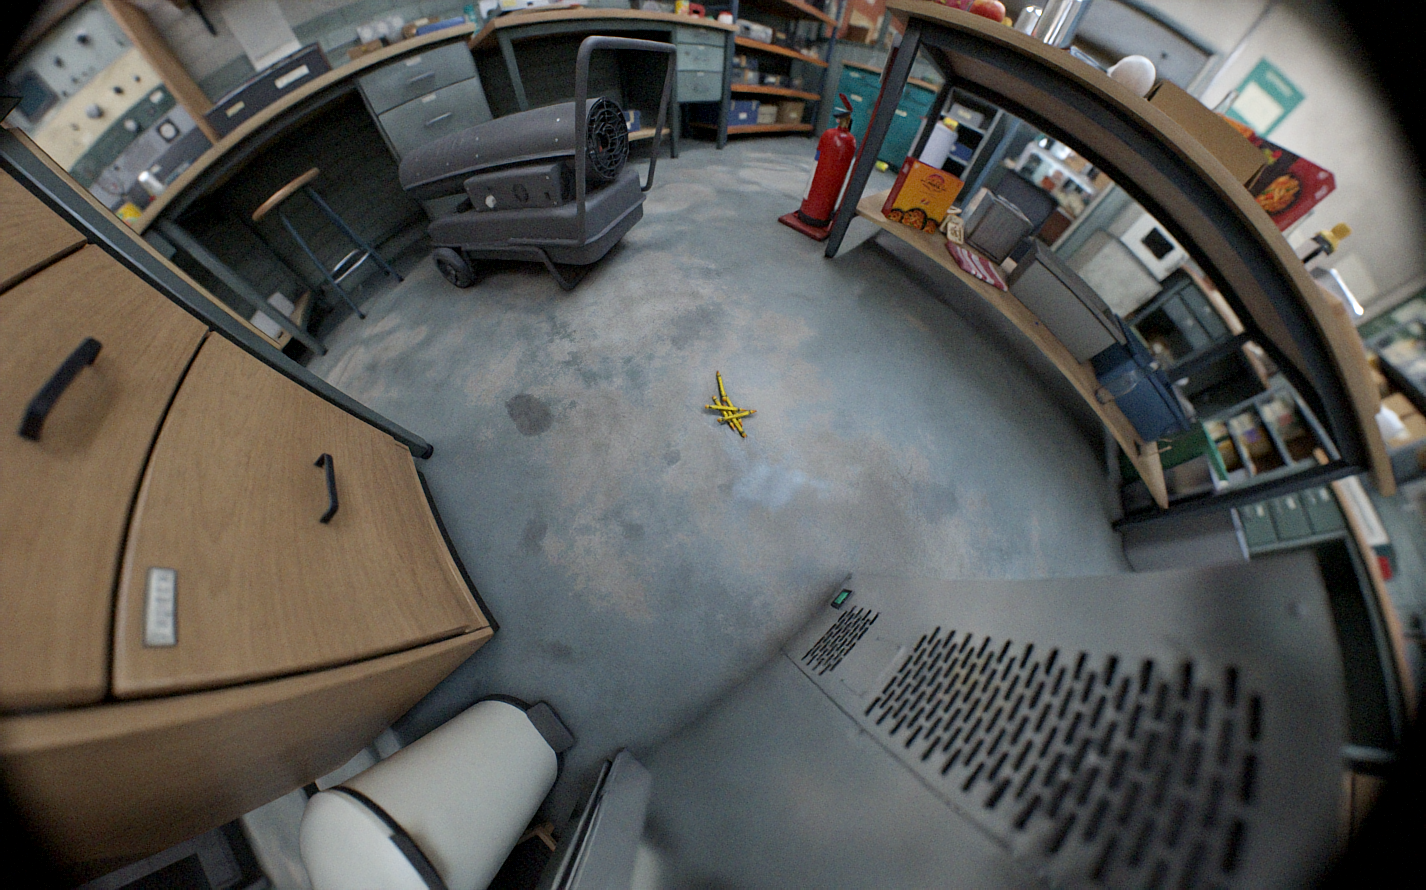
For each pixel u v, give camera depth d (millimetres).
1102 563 397
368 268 948
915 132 1336
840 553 479
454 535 472
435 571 311
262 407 145
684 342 685
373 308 822
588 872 100
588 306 744
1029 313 560
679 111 1549
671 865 108
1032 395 670
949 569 452
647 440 573
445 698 328
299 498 159
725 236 922
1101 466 546
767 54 1367
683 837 137
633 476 540
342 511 213
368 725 170
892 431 591
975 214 690
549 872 115
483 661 374
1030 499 509
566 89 999
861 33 1315
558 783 283
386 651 165
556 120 398
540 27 461
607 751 322
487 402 607
